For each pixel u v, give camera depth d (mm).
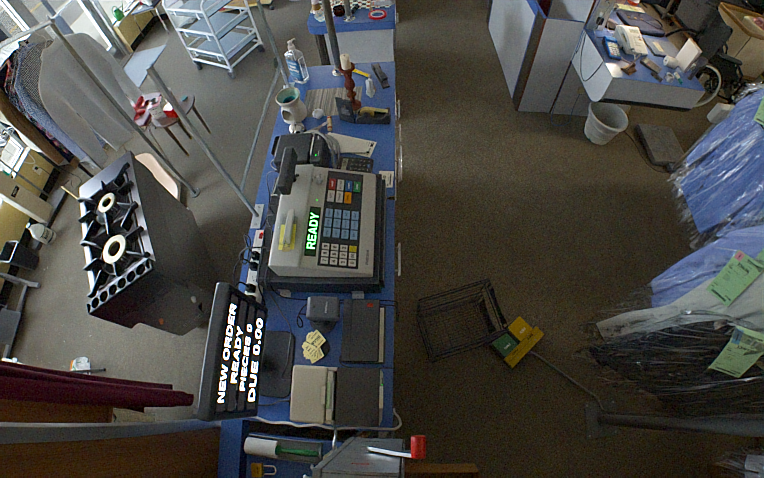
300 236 1007
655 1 2395
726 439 1417
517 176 2394
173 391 1556
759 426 635
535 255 2111
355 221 1072
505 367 1813
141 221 1406
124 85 1780
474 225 2235
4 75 1158
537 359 1816
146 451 645
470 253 2148
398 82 2920
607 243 2109
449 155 2509
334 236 1035
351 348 953
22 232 2355
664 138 2415
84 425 487
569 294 1975
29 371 767
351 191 1120
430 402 1757
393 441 590
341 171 1152
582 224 2187
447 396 1766
